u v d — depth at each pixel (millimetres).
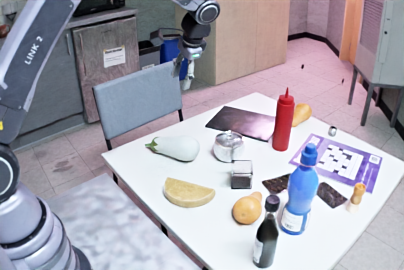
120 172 895
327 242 661
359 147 992
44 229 443
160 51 3177
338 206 757
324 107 2873
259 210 697
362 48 2515
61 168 2085
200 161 942
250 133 1056
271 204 528
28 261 418
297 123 1094
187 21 640
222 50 3130
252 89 3209
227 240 684
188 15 641
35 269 423
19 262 405
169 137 940
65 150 2279
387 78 2312
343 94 3142
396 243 1455
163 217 746
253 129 1078
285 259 630
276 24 3513
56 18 377
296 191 621
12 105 366
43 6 355
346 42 4014
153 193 820
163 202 792
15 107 370
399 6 1987
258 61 3564
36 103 2196
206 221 736
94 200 814
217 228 716
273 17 3430
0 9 2130
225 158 912
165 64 1481
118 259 650
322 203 775
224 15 2955
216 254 650
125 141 2390
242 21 3143
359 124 2597
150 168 913
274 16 3434
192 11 606
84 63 2262
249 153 975
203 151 986
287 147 979
